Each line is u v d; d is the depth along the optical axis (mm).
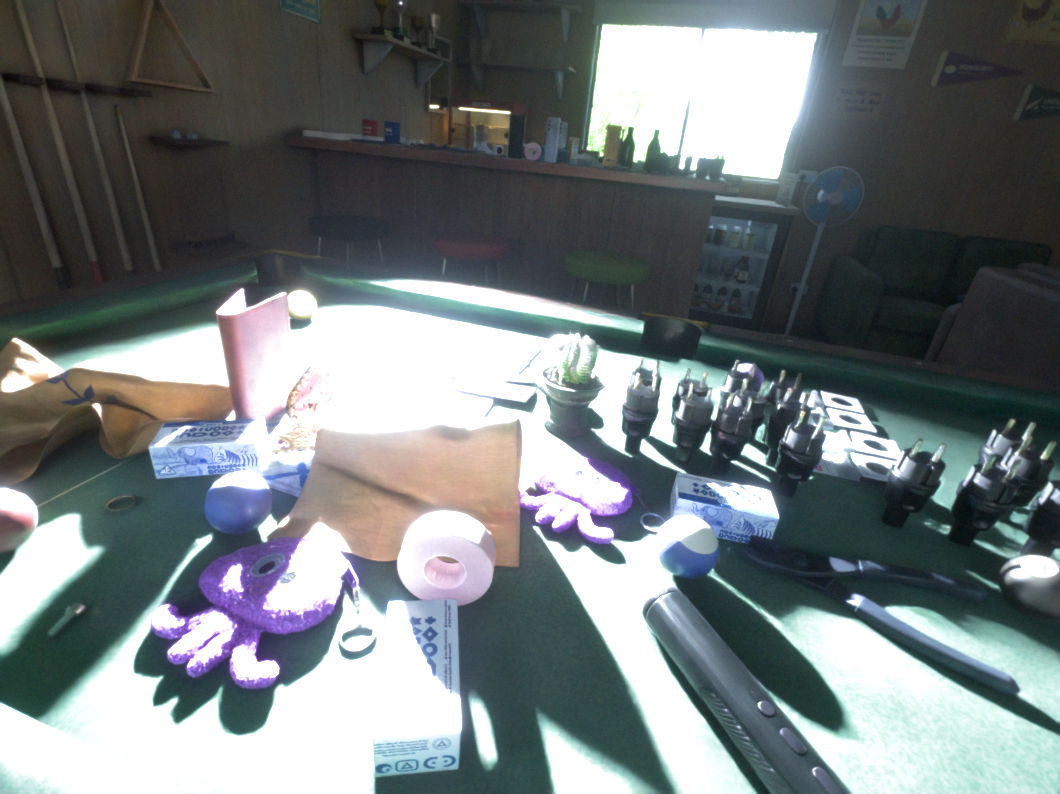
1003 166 3302
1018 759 323
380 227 2287
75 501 455
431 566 389
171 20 1796
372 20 2877
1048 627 424
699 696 332
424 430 469
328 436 507
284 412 617
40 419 538
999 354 2119
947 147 3349
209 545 423
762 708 301
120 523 436
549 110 3977
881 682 364
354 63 2812
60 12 1529
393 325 926
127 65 1739
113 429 504
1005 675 363
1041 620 431
